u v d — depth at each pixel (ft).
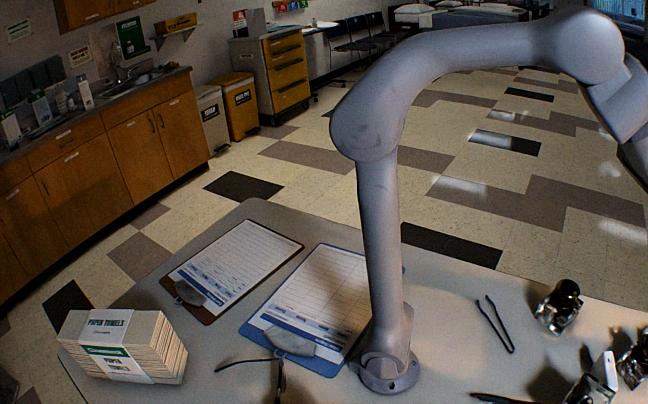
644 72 0.747
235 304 2.574
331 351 2.153
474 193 7.663
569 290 1.891
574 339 1.904
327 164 9.449
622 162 1.249
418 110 12.005
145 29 8.828
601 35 0.727
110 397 1.887
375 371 1.676
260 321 2.406
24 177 5.655
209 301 2.596
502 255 6.003
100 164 7.167
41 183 6.025
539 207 6.958
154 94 7.878
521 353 1.927
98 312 1.965
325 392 1.927
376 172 1.294
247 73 10.925
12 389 3.880
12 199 5.490
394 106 1.049
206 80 11.153
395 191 1.312
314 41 14.820
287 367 2.096
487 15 16.697
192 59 10.476
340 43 16.268
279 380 1.869
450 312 2.300
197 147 9.356
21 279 5.866
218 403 1.893
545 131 9.924
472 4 25.185
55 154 6.178
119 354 1.816
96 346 1.782
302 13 13.766
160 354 1.839
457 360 1.985
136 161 7.949
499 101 12.257
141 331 1.841
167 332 1.981
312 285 2.649
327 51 15.680
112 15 7.489
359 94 1.056
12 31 5.638
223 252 3.064
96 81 8.066
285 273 2.803
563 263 5.567
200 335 2.346
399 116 1.072
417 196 7.816
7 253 5.522
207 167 10.094
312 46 14.809
